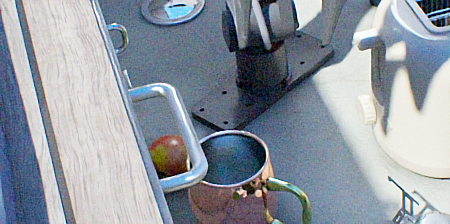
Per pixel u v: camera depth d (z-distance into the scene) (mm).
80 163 685
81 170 680
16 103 739
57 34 793
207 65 1437
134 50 1481
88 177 674
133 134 701
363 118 1252
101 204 655
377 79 1249
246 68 1346
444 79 1137
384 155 1270
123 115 716
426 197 1212
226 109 1349
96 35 787
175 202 1252
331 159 1275
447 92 1146
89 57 768
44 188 672
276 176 1265
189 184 725
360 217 1201
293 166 1274
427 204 1203
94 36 786
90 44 779
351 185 1239
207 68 1432
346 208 1213
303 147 1296
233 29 1286
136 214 645
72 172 680
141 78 1433
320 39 1451
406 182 1233
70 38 788
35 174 682
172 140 1241
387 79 1188
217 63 1438
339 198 1226
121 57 1472
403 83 1166
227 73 1419
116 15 1548
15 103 739
